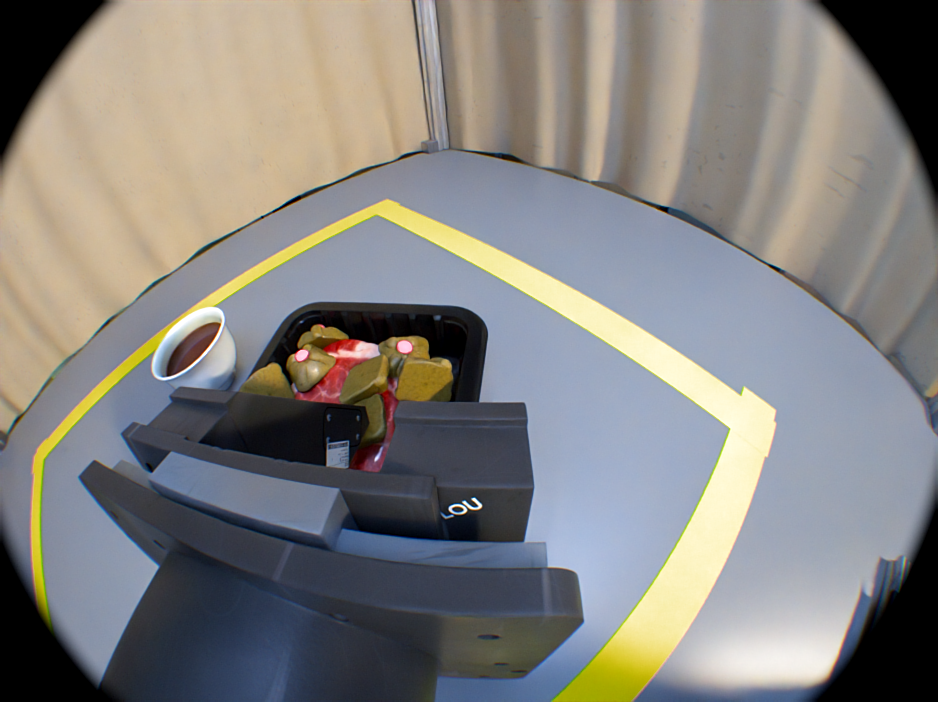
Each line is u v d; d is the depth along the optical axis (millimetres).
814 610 78
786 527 126
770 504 140
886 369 178
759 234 312
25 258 174
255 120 402
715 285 290
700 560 131
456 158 602
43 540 105
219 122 356
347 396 176
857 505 109
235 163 419
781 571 108
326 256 369
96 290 320
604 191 457
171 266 415
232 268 386
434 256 345
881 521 88
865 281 201
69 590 86
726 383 209
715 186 341
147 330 317
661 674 92
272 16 289
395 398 196
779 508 136
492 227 382
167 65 228
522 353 246
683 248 340
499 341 256
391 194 486
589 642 115
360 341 229
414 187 499
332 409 119
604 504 166
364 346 225
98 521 144
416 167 579
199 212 423
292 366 205
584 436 197
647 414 202
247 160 433
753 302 270
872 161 123
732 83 228
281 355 217
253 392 174
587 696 93
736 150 283
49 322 251
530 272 314
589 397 216
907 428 121
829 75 109
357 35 405
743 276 301
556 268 317
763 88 195
